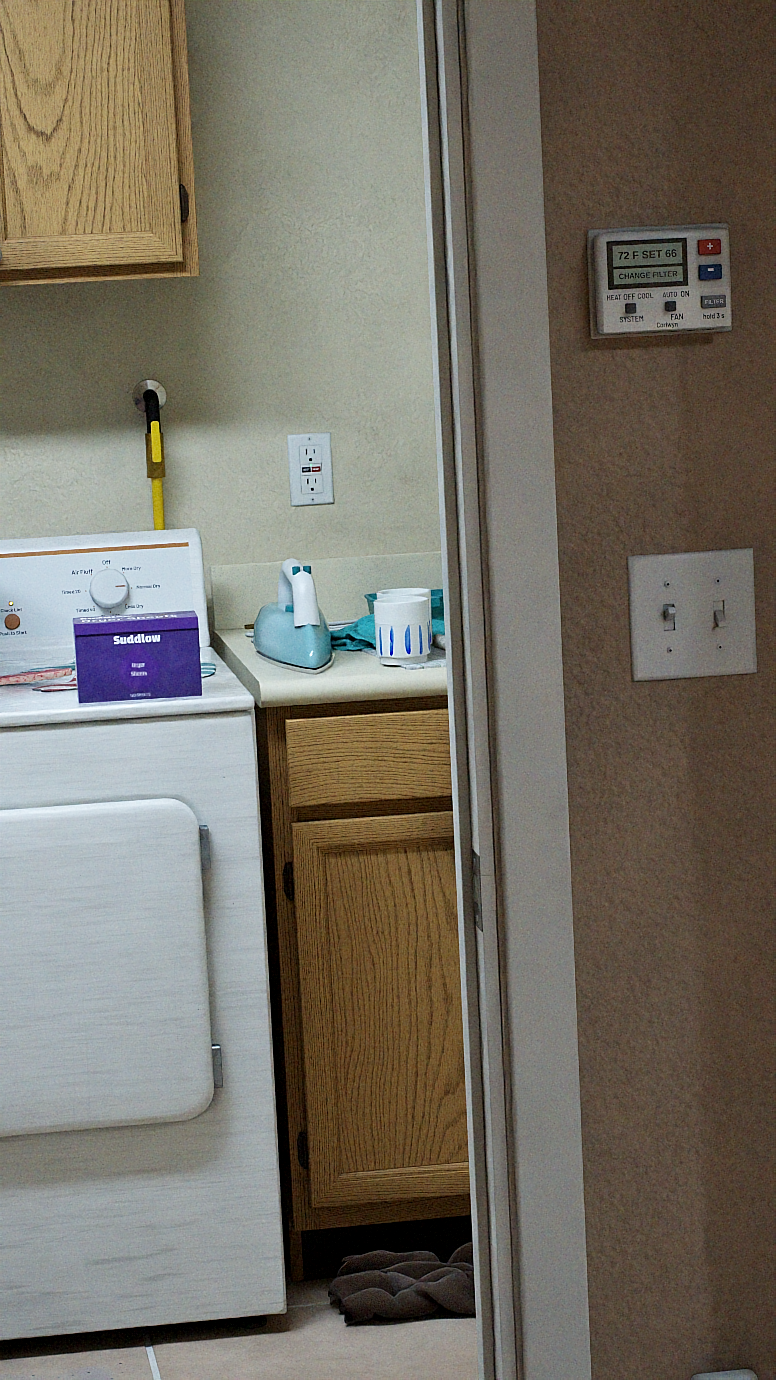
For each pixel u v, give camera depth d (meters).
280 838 4.838
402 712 4.821
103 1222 4.714
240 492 5.375
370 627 5.072
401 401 5.397
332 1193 4.900
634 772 3.051
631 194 2.979
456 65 2.939
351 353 5.373
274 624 4.964
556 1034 3.058
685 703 3.050
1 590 5.151
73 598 5.164
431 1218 4.952
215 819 4.662
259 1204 4.747
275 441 5.373
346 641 5.081
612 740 3.044
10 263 4.947
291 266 5.339
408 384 5.395
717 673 3.046
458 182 2.953
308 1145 4.886
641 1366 3.130
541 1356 3.097
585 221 2.976
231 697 4.640
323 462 5.384
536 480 2.985
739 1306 3.137
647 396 3.006
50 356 5.299
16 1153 4.681
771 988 3.100
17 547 5.169
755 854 3.080
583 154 2.967
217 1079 4.692
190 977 4.657
